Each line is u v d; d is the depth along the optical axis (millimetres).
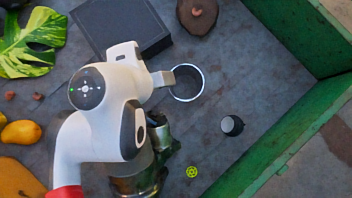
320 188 1502
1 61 912
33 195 844
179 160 947
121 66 559
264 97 967
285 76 974
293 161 1510
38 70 946
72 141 545
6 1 899
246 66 971
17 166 898
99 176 939
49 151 560
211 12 908
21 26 971
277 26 919
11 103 951
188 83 967
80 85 499
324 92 816
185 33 979
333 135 1523
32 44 967
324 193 1500
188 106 961
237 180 773
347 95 699
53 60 957
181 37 978
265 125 961
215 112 961
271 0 838
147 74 637
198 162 948
